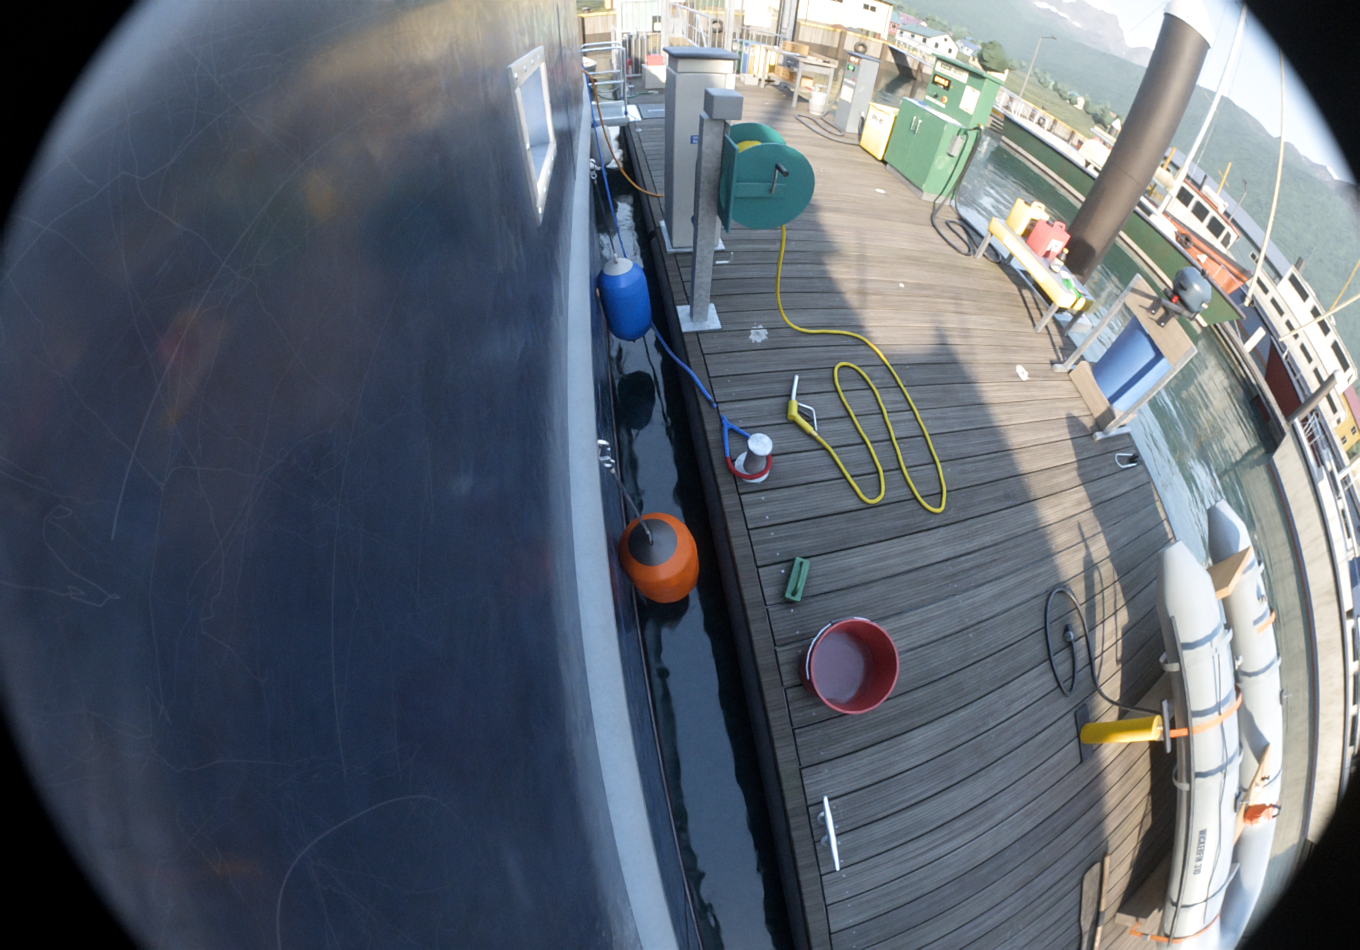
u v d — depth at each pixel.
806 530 1.557
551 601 0.412
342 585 0.112
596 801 0.380
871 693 1.118
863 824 1.037
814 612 1.409
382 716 0.113
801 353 1.991
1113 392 1.777
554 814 0.249
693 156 1.829
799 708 1.249
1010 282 2.609
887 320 2.169
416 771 0.120
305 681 0.081
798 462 1.695
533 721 0.274
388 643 0.132
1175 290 1.074
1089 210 1.865
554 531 0.483
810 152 3.529
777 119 4.180
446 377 0.227
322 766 0.073
